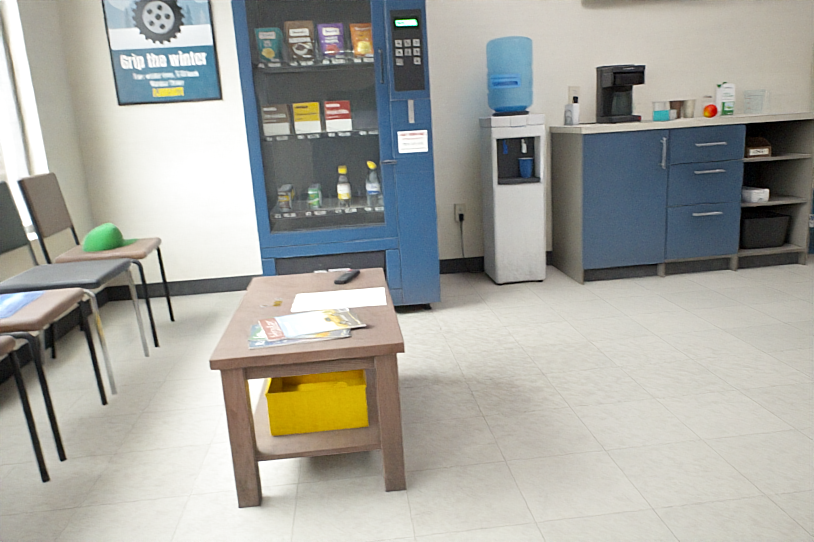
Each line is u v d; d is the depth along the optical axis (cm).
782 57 415.0
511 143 380.1
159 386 265.1
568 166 383.4
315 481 187.5
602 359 264.8
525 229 380.5
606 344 281.2
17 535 170.5
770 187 415.4
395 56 309.4
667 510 164.2
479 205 416.7
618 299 345.4
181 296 408.4
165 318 362.0
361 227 326.9
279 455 176.1
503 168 382.9
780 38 412.1
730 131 365.3
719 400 222.4
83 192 382.3
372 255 331.6
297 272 329.6
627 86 387.0
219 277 409.8
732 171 370.7
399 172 322.2
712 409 216.3
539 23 395.0
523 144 377.8
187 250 404.3
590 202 366.3
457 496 175.8
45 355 312.1
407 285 335.8
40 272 268.4
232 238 405.5
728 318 304.9
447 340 298.5
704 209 374.2
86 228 382.4
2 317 201.7
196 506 178.6
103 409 246.1
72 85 376.2
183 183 395.0
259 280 245.9
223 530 167.2
